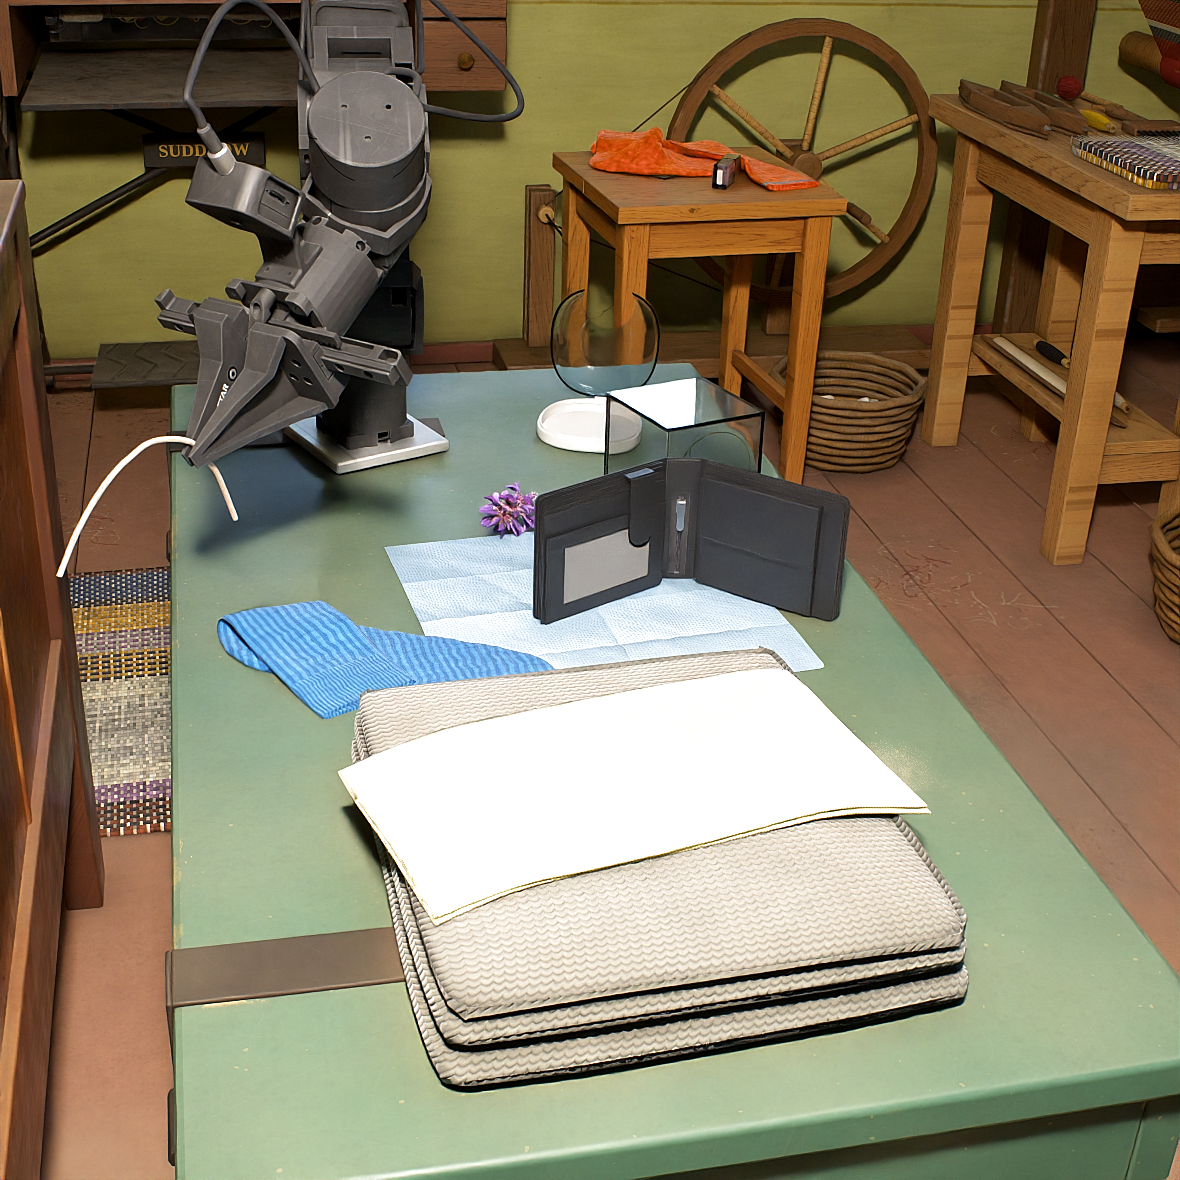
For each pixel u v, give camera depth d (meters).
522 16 2.639
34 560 1.282
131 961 1.463
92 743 1.761
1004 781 0.859
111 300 2.699
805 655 0.968
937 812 0.832
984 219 2.446
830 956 0.670
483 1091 0.650
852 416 2.427
